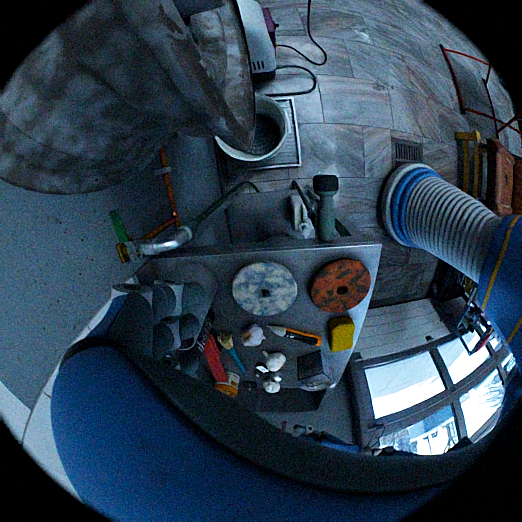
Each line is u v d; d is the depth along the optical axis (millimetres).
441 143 770
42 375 96
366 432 582
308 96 843
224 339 462
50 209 157
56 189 89
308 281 388
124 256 320
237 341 508
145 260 401
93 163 106
